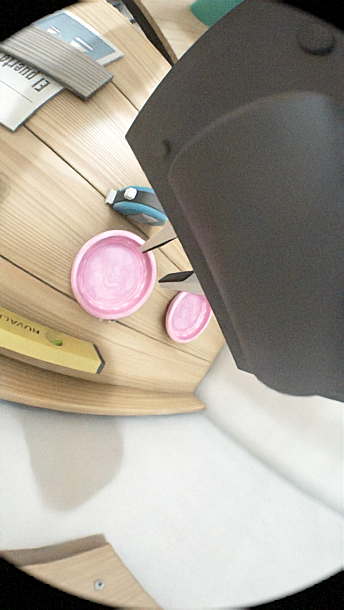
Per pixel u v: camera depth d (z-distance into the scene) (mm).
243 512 144
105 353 279
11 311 163
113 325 274
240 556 64
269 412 387
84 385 247
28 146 111
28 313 180
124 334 294
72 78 85
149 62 127
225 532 103
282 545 75
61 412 189
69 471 114
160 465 200
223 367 530
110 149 175
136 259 254
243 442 381
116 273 241
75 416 201
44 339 172
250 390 448
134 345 316
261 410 402
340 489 169
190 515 123
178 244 307
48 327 204
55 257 186
